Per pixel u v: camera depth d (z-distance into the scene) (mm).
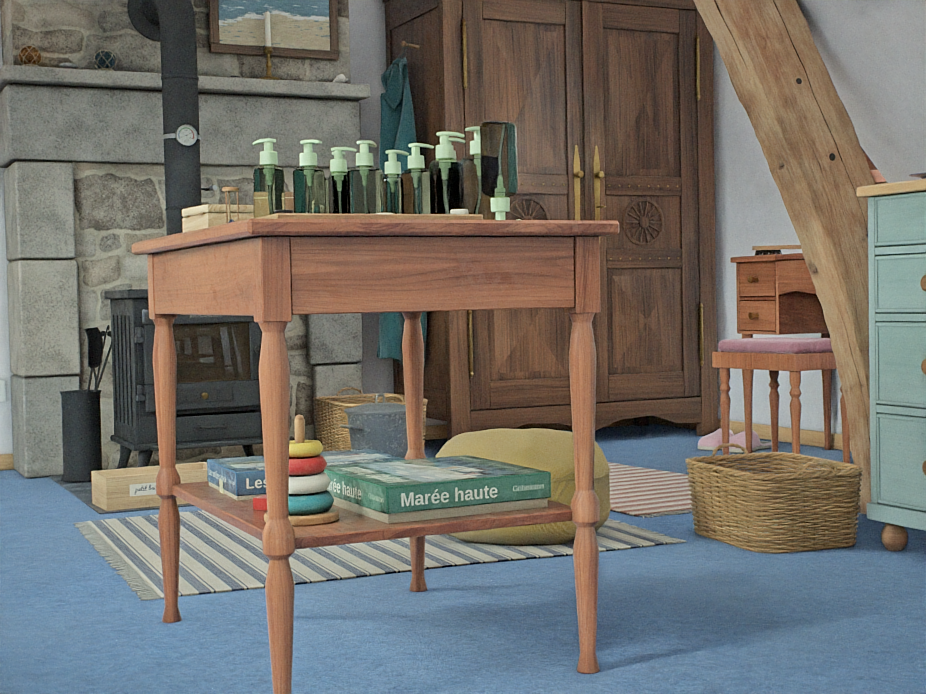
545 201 5416
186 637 2511
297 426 2160
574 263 2183
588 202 5477
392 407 4440
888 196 3132
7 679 2261
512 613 2643
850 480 3228
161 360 2603
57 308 4859
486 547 3299
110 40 4946
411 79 5500
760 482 3168
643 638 2433
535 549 3260
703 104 5716
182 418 4495
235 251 2078
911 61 3401
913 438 3090
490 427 5325
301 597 2824
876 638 2405
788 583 2863
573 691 2119
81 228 4917
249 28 5148
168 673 2272
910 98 3508
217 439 4549
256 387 4583
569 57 5435
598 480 3355
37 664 2350
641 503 3935
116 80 4866
